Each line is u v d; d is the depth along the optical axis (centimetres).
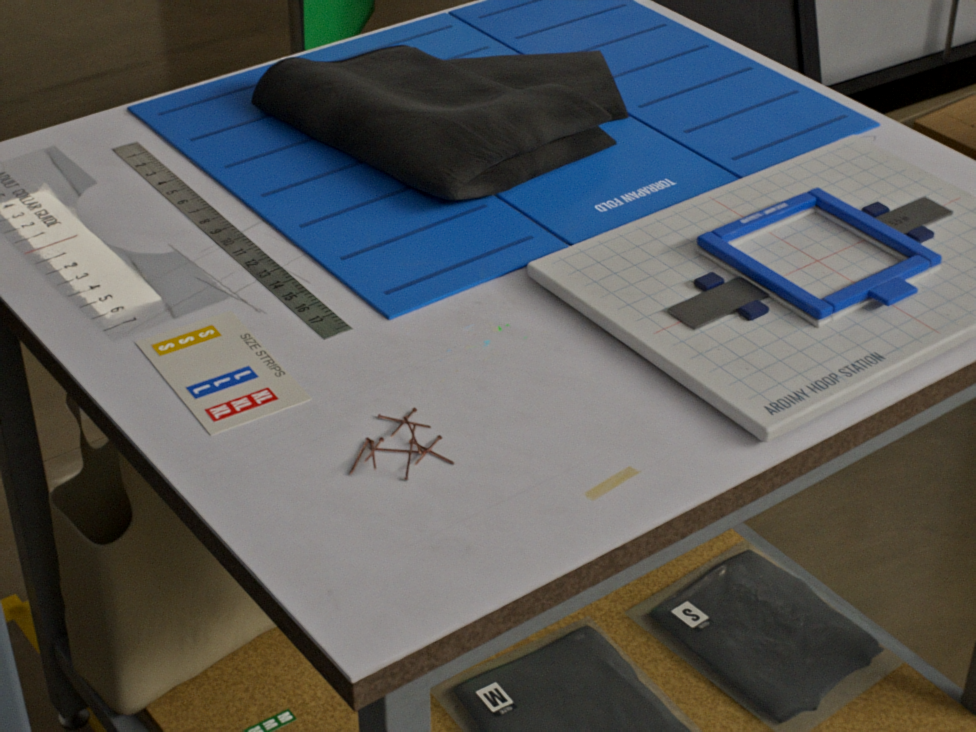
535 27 216.3
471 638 129.9
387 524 137.2
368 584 131.4
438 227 175.0
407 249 171.4
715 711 208.7
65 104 389.8
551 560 133.7
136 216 177.8
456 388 152.6
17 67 406.2
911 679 213.1
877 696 210.7
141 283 167.0
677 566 230.6
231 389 152.2
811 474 154.0
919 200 175.4
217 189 182.5
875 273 164.5
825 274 164.4
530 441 146.2
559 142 185.9
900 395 151.9
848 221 170.6
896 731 205.9
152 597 201.3
